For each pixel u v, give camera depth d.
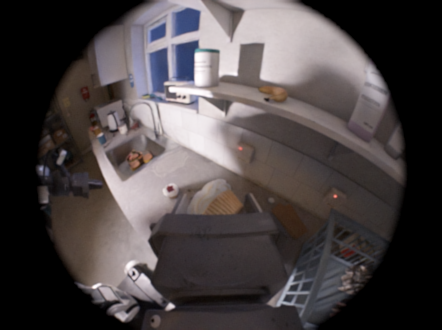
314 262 0.407
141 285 0.742
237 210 0.159
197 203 0.156
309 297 0.170
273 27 0.276
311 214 0.599
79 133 2.004
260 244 0.081
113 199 1.554
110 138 1.084
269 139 0.563
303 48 0.275
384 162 0.149
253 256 0.072
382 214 0.317
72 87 1.378
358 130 0.213
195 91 0.368
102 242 1.074
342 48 0.194
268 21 0.268
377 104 0.145
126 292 0.665
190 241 0.083
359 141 0.197
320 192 0.523
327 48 0.226
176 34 0.616
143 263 1.033
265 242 0.082
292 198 0.649
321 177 0.487
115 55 0.744
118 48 0.720
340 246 0.435
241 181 0.759
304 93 0.372
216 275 0.059
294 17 0.213
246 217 0.105
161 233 0.086
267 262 0.066
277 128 0.519
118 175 0.722
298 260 0.419
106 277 0.795
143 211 0.571
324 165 0.454
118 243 1.126
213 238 0.087
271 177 0.668
